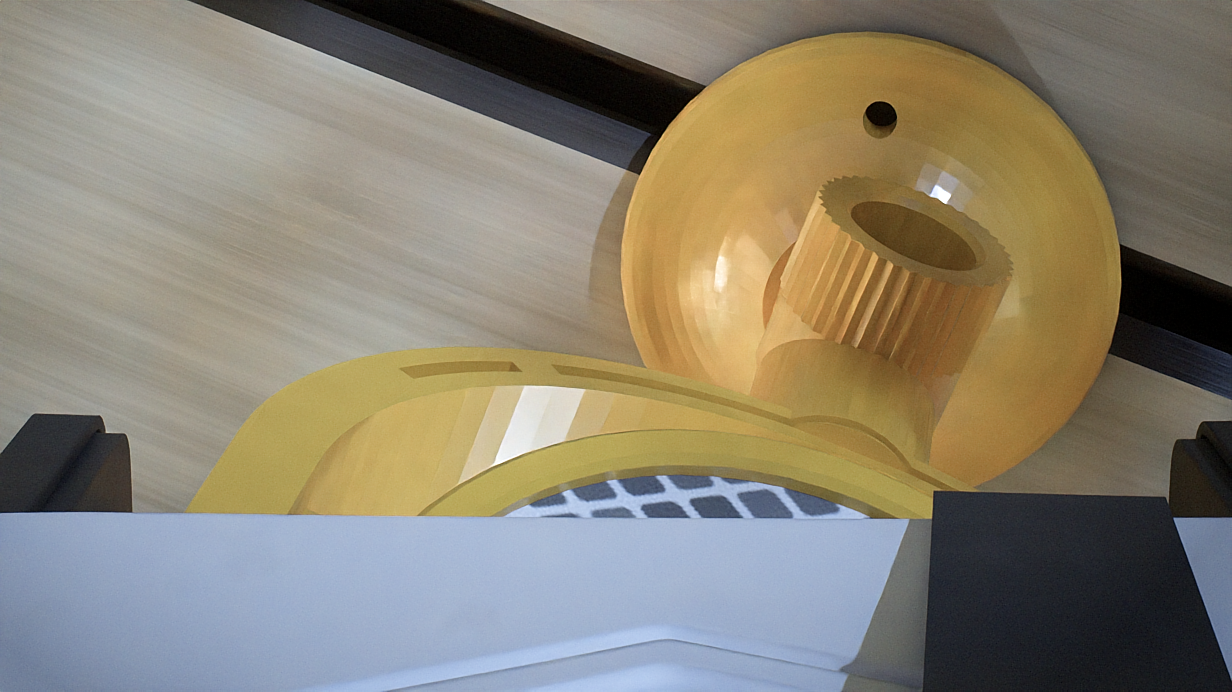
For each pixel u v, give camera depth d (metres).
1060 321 0.286
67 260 0.312
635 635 0.120
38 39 0.304
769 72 0.284
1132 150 0.284
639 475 0.211
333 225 0.304
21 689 0.113
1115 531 0.130
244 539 0.134
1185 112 0.282
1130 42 0.281
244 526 0.136
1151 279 0.305
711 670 0.114
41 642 0.119
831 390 0.243
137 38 0.302
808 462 0.214
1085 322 0.286
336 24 0.299
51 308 0.314
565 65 0.307
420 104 0.297
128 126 0.305
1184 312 0.299
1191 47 0.280
